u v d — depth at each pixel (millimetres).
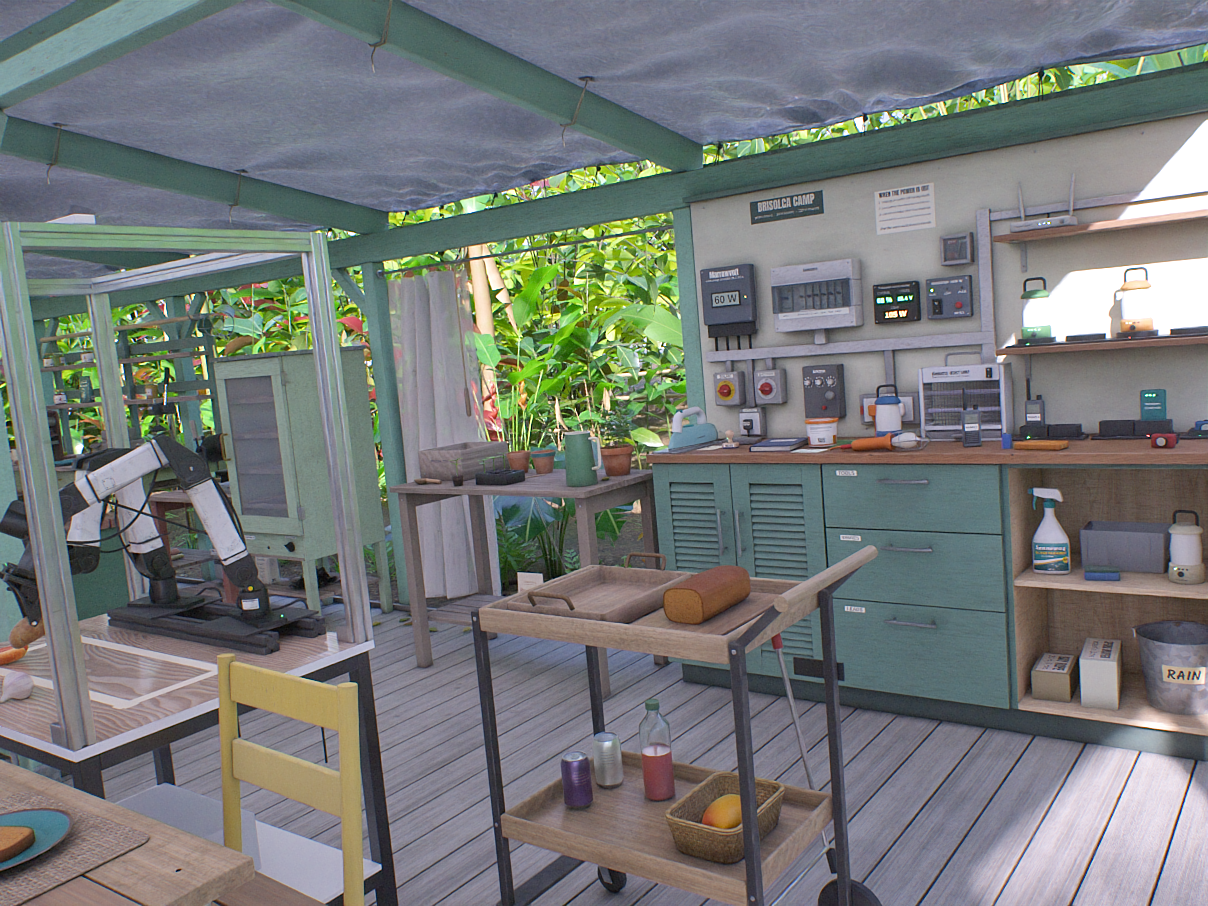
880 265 3639
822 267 3679
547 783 3149
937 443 3404
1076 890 2349
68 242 1715
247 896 1752
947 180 3459
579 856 2075
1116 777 2858
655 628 1881
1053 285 3310
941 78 3324
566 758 2279
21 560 2091
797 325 3770
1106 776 2869
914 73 3316
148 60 3105
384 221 5311
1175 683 2966
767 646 3656
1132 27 3023
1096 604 3378
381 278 5265
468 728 3664
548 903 2475
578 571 2408
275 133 3868
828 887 2204
